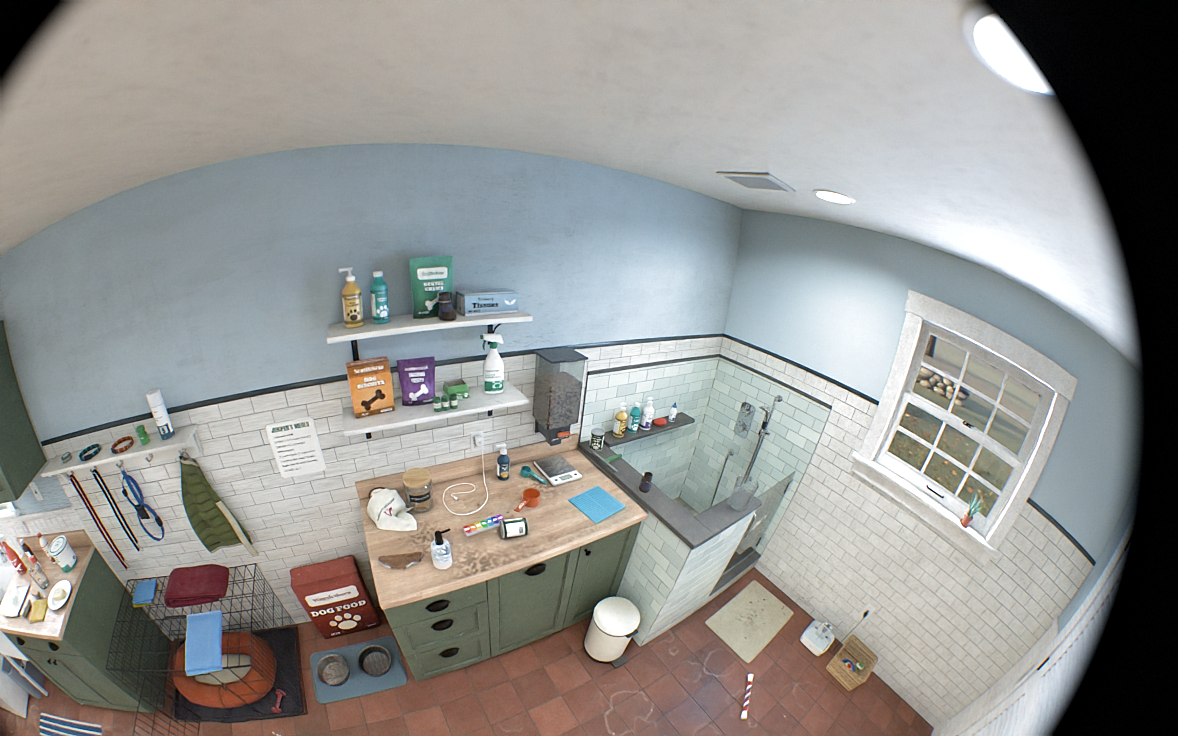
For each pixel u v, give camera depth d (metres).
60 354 0.677
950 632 0.846
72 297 0.645
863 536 1.524
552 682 1.657
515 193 1.355
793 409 1.935
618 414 2.078
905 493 1.269
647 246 1.752
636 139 0.963
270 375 1.233
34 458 0.629
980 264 0.685
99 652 0.687
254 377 1.203
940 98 0.143
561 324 1.735
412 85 0.588
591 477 1.880
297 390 1.311
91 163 0.323
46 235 0.454
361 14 0.284
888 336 1.299
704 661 1.700
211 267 0.957
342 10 0.262
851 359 1.534
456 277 1.416
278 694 1.340
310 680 1.483
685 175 1.370
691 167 1.200
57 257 0.534
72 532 0.863
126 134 0.320
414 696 1.523
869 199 0.797
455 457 1.797
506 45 0.433
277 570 1.590
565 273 1.622
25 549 0.571
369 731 1.296
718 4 0.225
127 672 0.772
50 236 0.472
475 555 1.388
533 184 1.366
